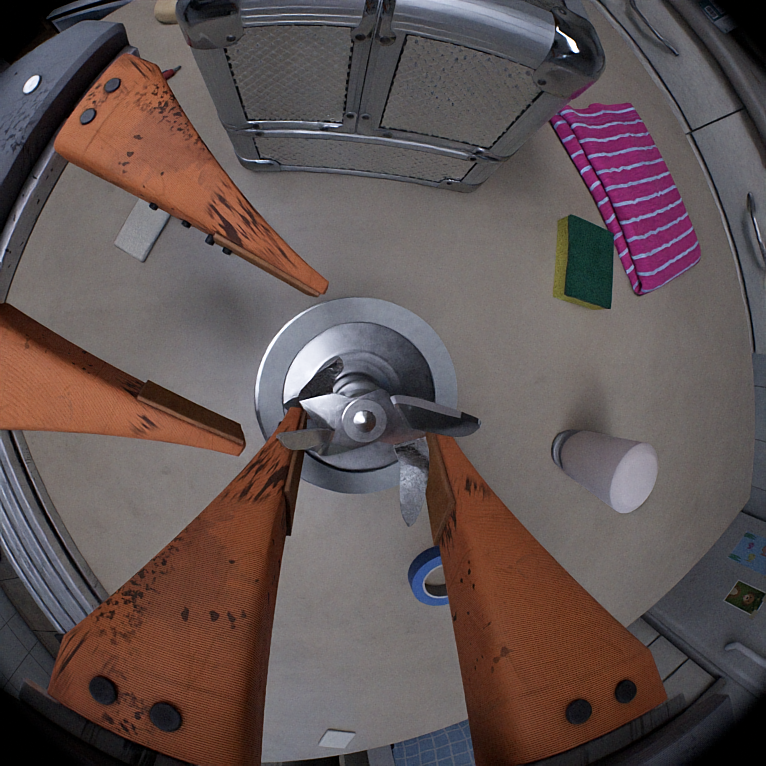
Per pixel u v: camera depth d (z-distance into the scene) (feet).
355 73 0.476
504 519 0.225
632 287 1.087
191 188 0.225
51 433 0.834
